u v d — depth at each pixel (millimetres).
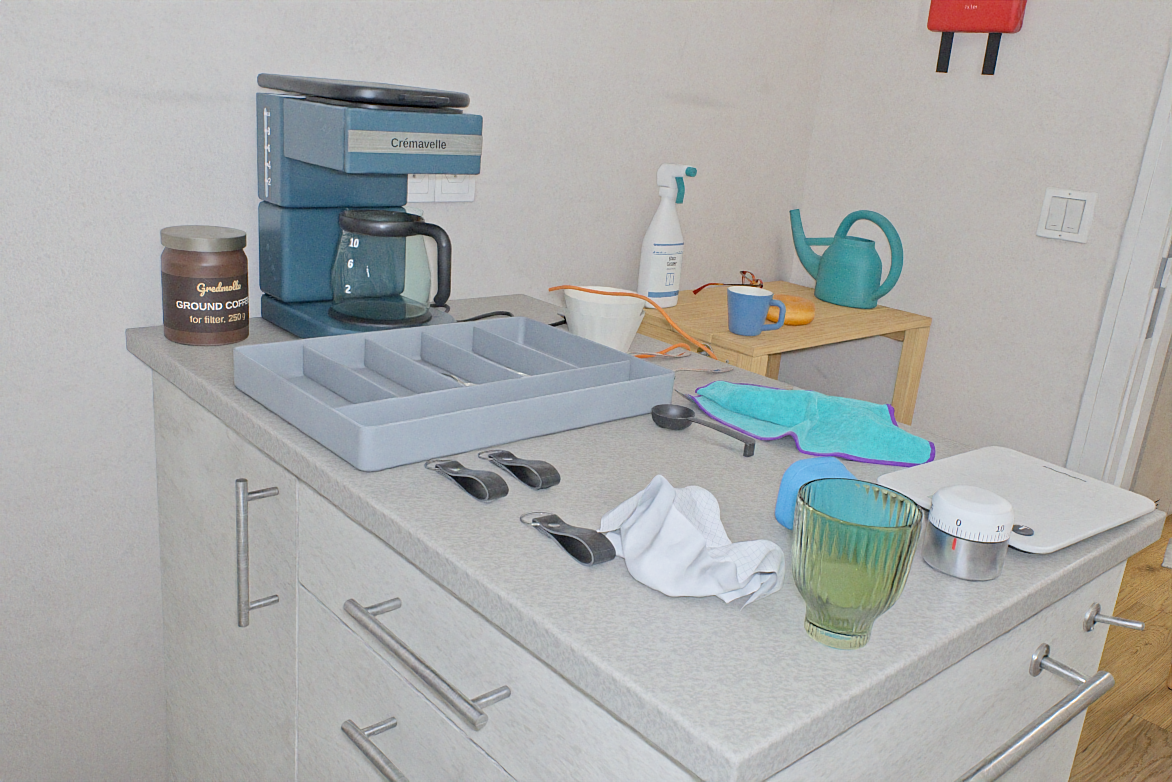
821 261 1941
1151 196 1607
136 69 1191
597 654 633
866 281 1879
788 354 2204
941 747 795
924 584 768
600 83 1666
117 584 1353
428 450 914
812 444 1052
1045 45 1710
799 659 649
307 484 986
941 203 1887
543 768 741
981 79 1800
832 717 608
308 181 1255
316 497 975
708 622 684
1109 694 2304
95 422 1273
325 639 1003
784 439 1067
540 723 736
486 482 836
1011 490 929
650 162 1794
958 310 1890
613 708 621
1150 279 1624
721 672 626
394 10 1386
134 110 1202
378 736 941
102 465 1294
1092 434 1725
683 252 1919
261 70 1288
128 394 1291
